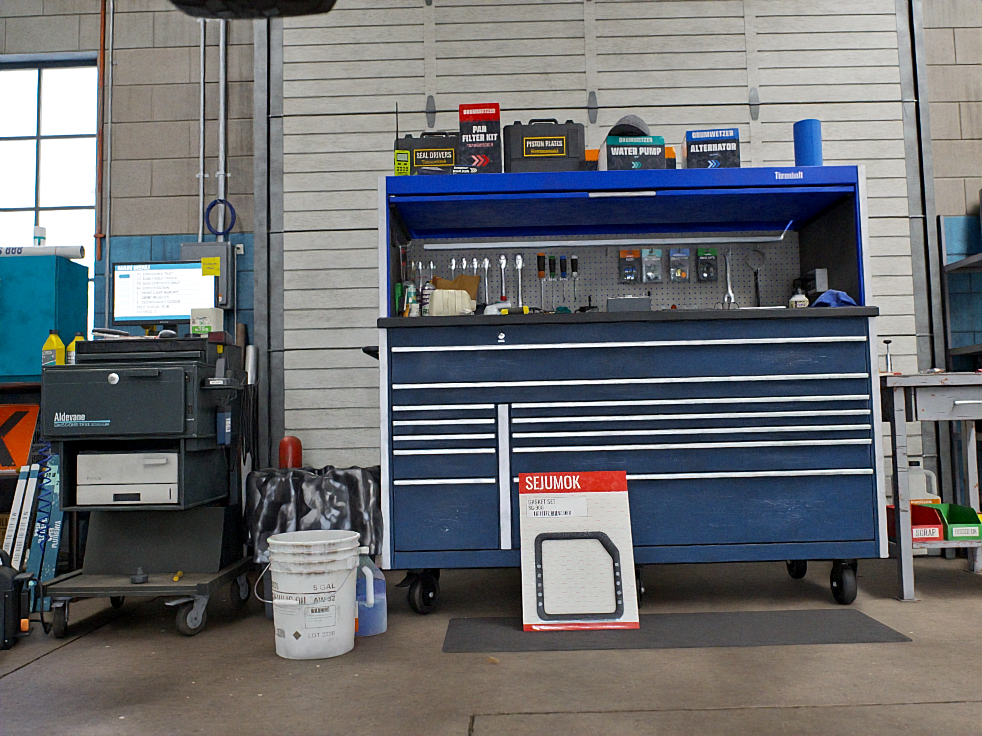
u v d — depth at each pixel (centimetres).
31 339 396.4
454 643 273.8
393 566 312.7
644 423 315.3
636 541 312.4
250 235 434.3
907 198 426.6
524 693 224.2
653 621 297.0
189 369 293.1
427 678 239.3
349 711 212.9
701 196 325.8
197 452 306.7
